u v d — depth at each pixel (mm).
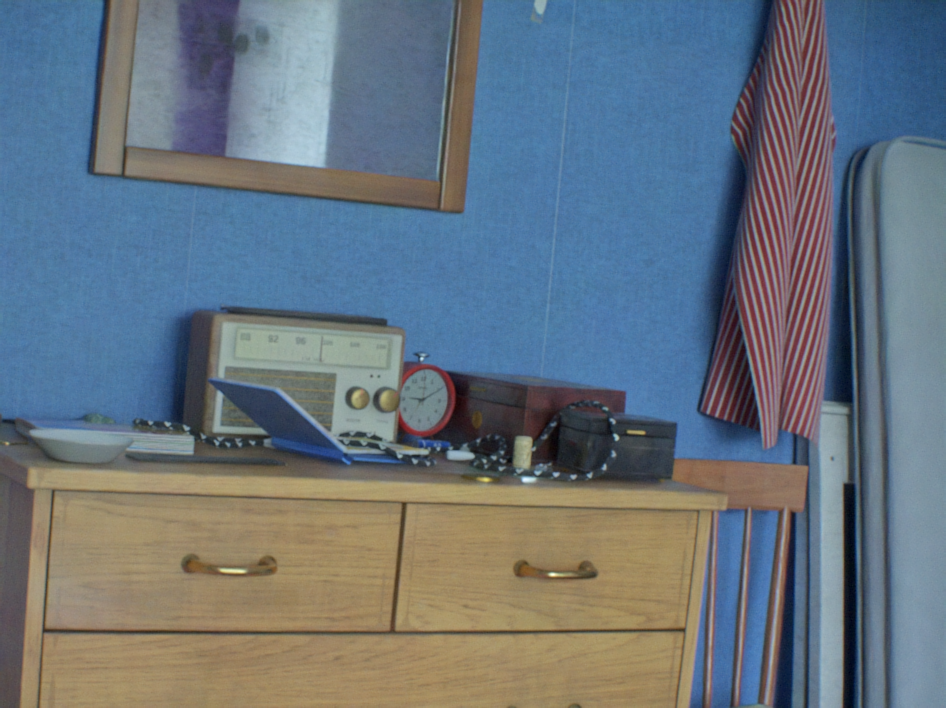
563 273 2596
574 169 2588
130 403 2341
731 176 2706
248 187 2359
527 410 2292
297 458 2134
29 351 2278
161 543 1890
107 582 1868
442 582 2035
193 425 2258
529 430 2296
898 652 2638
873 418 2695
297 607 1963
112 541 1867
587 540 2112
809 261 2627
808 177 2633
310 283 2432
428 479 2033
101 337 2316
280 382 2258
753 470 2672
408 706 2032
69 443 1853
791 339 2627
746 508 2679
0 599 1923
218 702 1934
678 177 2665
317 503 1961
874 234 2720
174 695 1912
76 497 1846
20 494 1872
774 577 2683
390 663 2017
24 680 1840
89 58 2273
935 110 2870
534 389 2294
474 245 2531
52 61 2253
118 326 2324
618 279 2636
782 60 2615
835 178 2792
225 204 2370
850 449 2755
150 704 1901
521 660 2090
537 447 2288
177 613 1905
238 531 1925
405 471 2097
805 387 2613
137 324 2335
